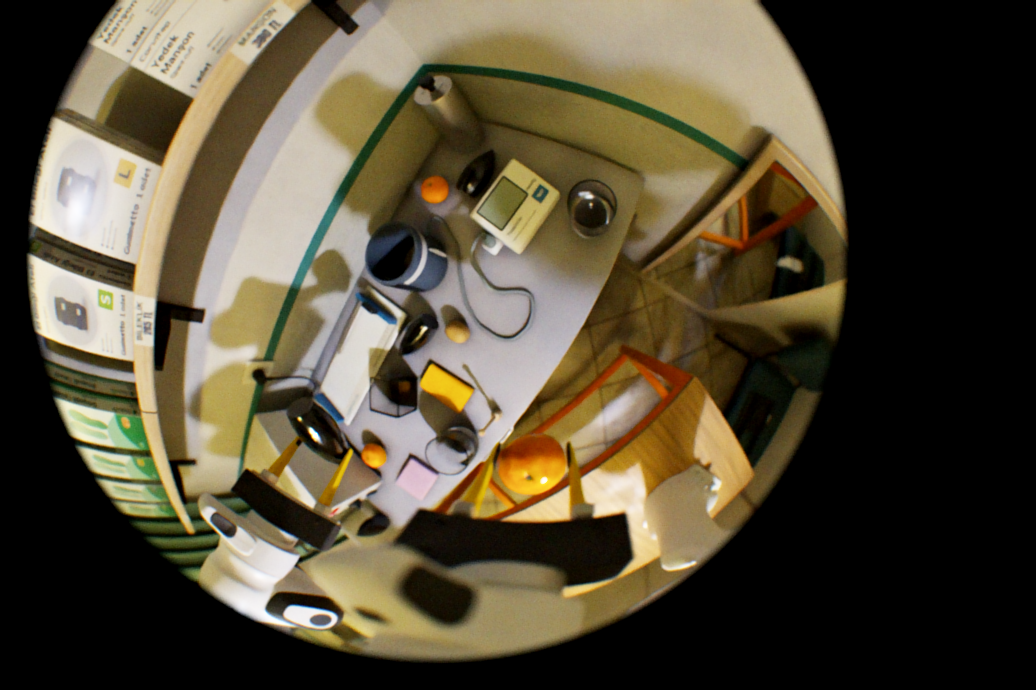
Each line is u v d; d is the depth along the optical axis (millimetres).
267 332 544
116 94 109
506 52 375
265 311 520
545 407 1141
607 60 265
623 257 1002
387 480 533
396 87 520
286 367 633
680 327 913
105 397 110
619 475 325
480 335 532
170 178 132
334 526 169
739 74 103
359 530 417
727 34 75
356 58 415
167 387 333
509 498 959
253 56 138
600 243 463
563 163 529
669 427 309
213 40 128
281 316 562
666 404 341
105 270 125
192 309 363
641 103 294
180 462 348
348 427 622
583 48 272
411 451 530
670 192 430
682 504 164
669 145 324
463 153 651
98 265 117
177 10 72
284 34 288
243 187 380
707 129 224
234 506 499
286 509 171
